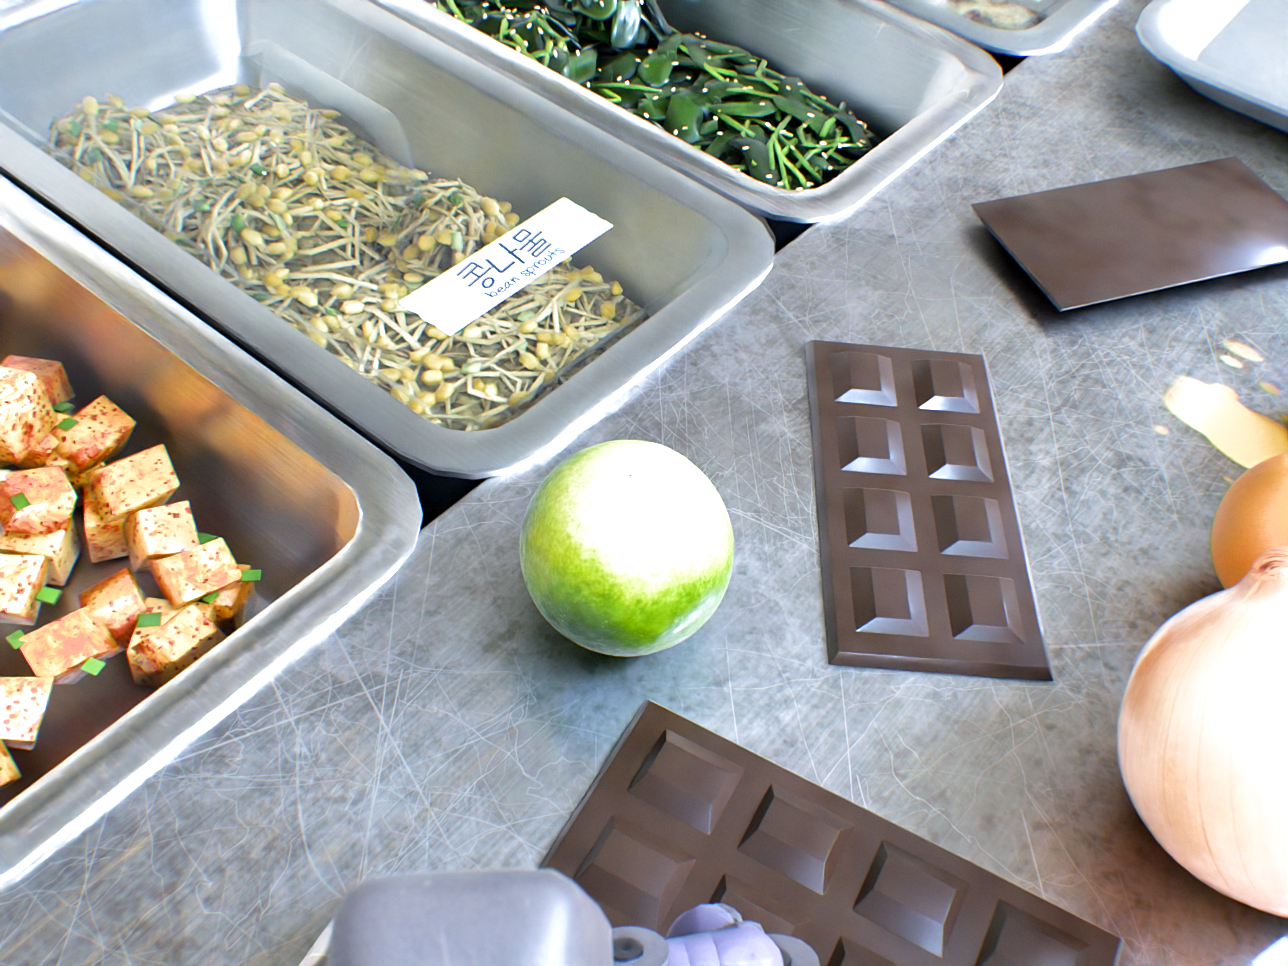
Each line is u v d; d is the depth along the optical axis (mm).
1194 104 578
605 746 332
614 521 313
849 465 400
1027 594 375
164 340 409
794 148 586
